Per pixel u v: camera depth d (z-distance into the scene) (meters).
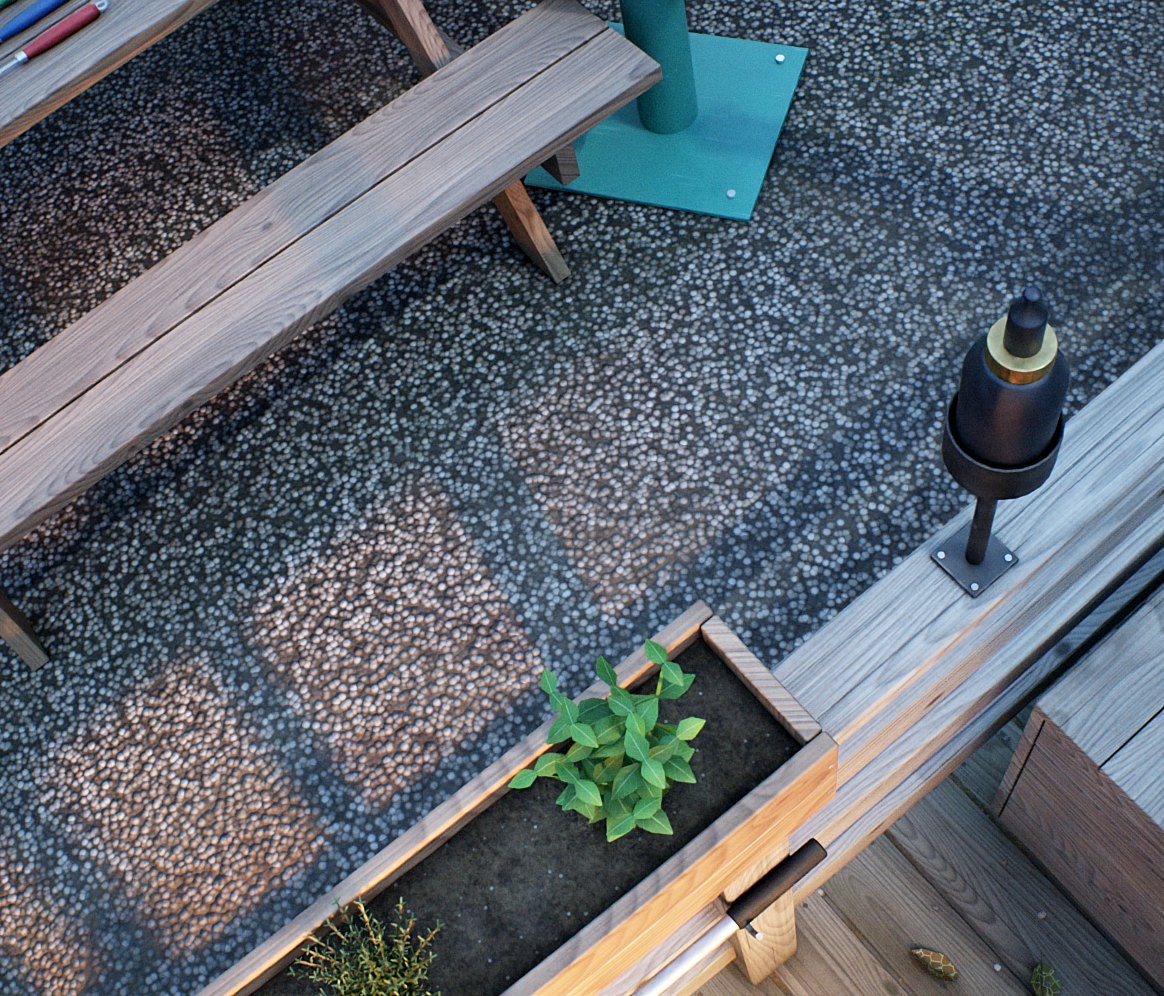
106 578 2.552
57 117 3.170
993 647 1.539
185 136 3.060
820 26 2.896
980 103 2.729
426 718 2.318
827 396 2.475
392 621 2.412
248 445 2.636
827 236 2.637
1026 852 2.054
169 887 2.252
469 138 2.310
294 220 2.290
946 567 1.269
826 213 2.663
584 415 2.541
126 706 2.421
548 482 2.488
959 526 1.292
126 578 2.545
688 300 2.621
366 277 2.228
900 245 2.600
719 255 2.658
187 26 3.239
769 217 2.680
